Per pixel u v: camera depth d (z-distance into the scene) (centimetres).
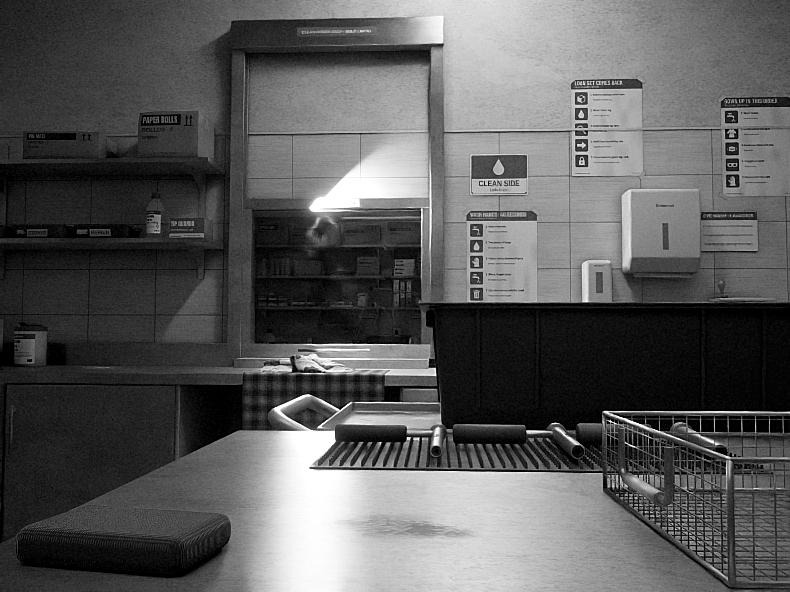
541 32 321.6
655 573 42.3
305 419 257.6
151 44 331.2
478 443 86.6
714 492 64.4
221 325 322.7
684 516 55.8
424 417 140.9
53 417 263.2
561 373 108.7
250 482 68.0
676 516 54.3
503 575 41.9
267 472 73.0
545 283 315.9
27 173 325.2
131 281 326.0
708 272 312.3
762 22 316.6
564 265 315.8
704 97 316.3
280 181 324.6
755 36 316.4
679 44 318.0
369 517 55.1
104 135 313.3
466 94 322.1
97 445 261.8
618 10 320.3
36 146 308.1
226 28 329.6
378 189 322.0
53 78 332.9
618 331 108.2
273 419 111.8
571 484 67.6
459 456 78.0
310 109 325.6
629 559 45.0
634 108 317.5
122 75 331.2
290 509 57.5
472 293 317.2
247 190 325.2
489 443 86.4
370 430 87.0
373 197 322.0
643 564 44.0
